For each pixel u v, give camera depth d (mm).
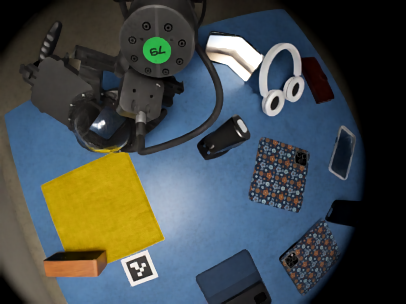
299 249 456
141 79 184
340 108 521
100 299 455
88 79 224
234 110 518
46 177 497
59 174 498
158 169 498
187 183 493
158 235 476
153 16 114
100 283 461
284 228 476
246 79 517
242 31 554
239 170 497
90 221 481
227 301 442
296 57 440
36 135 513
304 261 451
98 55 221
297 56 434
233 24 557
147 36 128
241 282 457
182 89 289
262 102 483
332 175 493
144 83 186
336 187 489
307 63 520
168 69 154
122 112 188
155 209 485
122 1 154
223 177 495
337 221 424
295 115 517
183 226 479
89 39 1498
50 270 397
